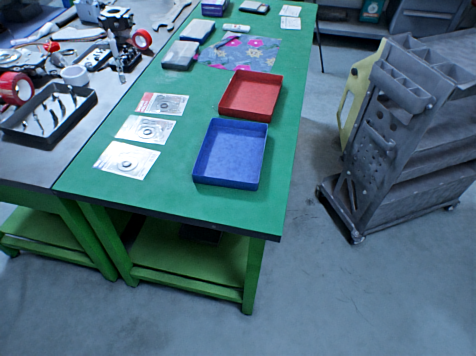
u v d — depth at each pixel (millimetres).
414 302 1561
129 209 940
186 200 932
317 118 2501
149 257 1492
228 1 1890
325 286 1610
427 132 1301
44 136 1108
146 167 1016
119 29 1518
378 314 1521
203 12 1785
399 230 1833
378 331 1471
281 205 924
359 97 1389
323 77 2896
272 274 1650
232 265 1471
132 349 1409
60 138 1103
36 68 1301
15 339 1430
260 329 1472
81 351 1401
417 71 1084
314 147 2282
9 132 1098
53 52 1390
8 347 1409
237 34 1634
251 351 1410
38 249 1528
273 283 1618
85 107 1208
